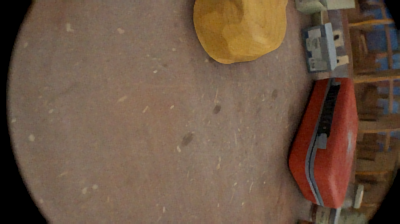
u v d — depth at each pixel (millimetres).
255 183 243
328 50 340
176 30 158
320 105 342
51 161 96
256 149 244
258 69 248
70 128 105
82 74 110
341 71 1198
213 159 188
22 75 86
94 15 113
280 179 295
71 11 103
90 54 113
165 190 150
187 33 167
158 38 147
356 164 1489
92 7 112
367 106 1647
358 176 1750
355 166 1469
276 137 283
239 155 218
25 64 87
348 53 1174
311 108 351
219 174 194
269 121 268
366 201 1458
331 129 290
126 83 129
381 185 1553
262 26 143
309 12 377
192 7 171
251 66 237
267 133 264
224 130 200
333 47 372
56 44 99
